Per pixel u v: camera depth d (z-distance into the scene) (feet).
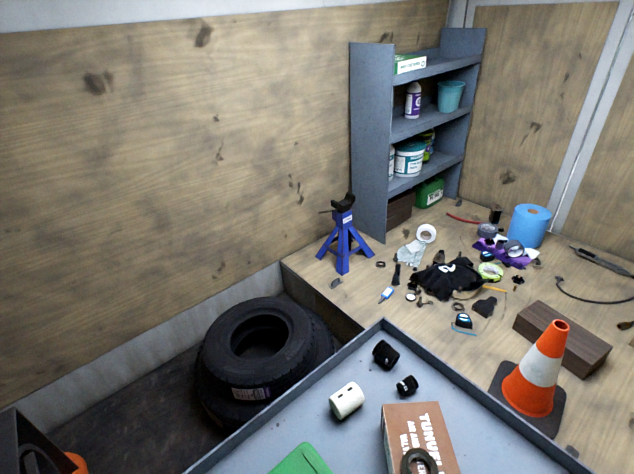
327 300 5.683
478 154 7.496
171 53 3.887
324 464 1.754
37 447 2.823
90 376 5.016
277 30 4.581
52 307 4.288
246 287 6.345
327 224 7.106
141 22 3.577
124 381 5.430
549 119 6.186
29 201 3.646
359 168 6.450
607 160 5.776
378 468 1.979
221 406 4.482
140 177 4.284
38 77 3.251
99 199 4.089
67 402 4.943
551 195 6.700
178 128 4.316
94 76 3.525
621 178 5.729
